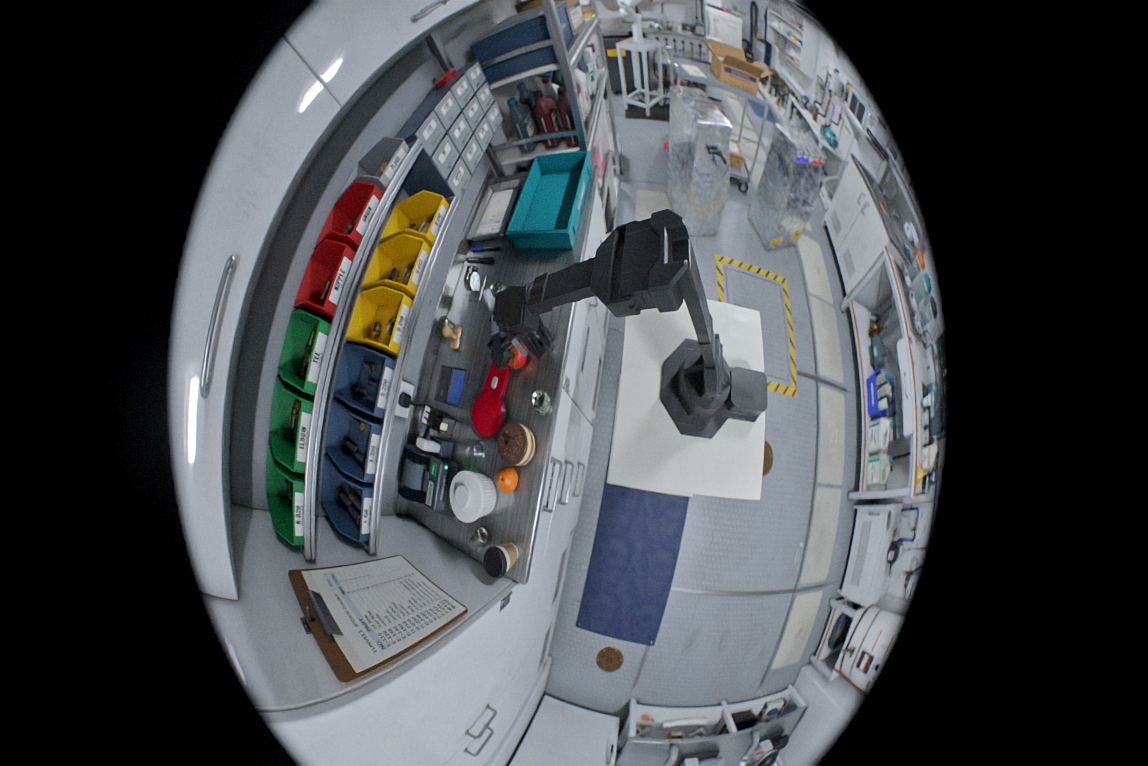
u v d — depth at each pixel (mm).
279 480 283
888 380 501
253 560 118
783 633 812
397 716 163
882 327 583
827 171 1040
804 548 918
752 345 544
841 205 773
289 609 132
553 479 767
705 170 1076
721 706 791
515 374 719
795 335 1210
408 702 193
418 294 489
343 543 386
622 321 1607
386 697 157
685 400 535
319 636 142
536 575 755
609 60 1784
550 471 726
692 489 531
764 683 736
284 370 300
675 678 1020
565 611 1334
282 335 289
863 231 556
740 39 1228
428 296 745
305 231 293
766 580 989
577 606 1323
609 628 1235
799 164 763
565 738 821
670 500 1310
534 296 398
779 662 741
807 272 1221
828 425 1005
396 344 466
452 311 846
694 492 528
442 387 786
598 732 875
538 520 638
